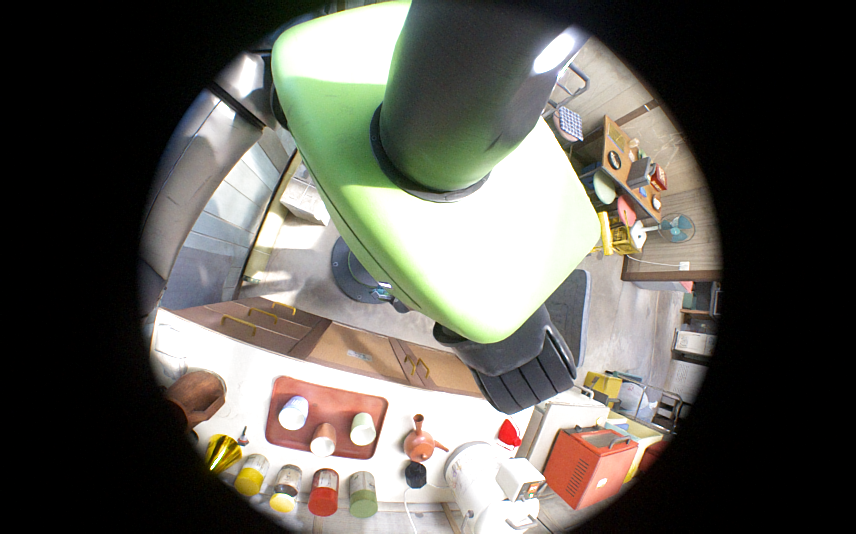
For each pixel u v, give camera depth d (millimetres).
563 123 1386
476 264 134
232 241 948
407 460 649
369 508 493
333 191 122
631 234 1872
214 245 818
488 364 198
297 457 549
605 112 1387
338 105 110
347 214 127
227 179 751
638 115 1264
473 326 136
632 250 2002
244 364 520
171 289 617
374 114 115
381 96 117
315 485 501
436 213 127
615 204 2179
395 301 784
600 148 1734
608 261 2105
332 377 591
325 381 585
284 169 1188
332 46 108
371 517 545
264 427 527
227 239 902
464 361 221
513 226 142
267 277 1217
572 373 196
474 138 74
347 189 115
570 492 616
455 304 131
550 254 152
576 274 971
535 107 77
